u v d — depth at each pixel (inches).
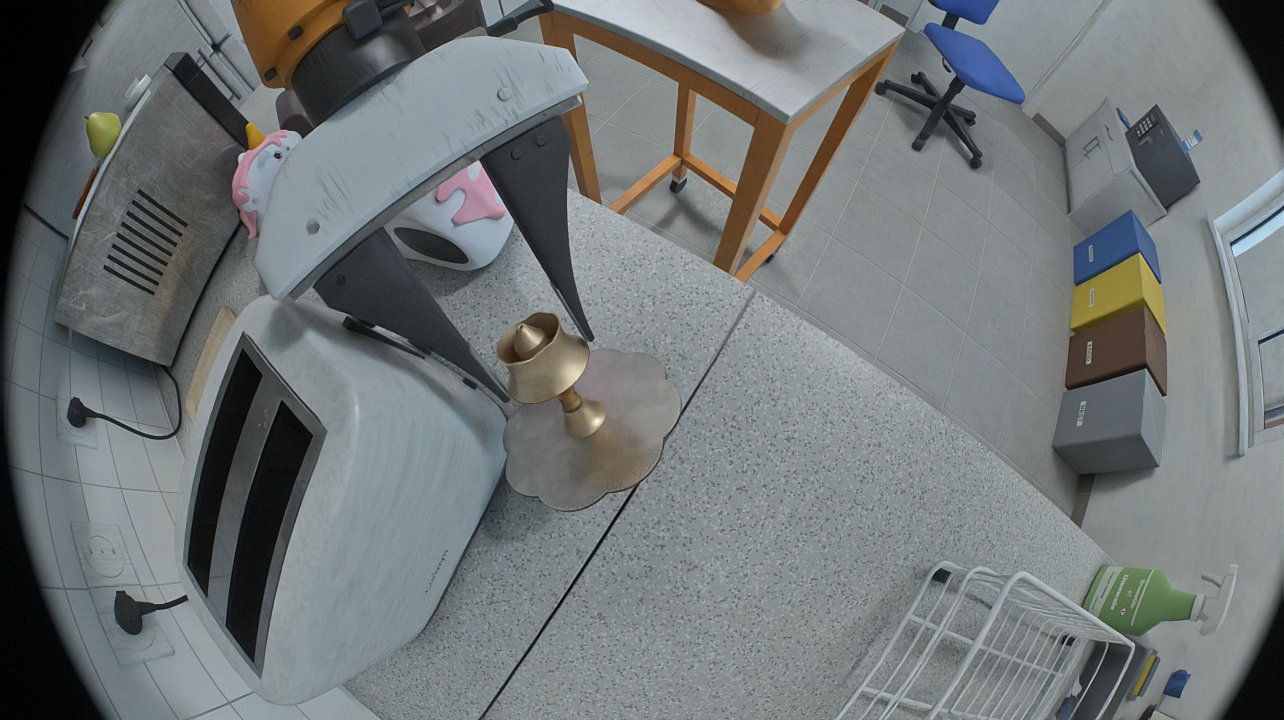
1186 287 29.20
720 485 12.88
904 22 71.13
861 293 53.03
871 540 12.51
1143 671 8.49
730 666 11.46
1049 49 48.86
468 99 5.01
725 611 11.94
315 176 4.25
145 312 9.32
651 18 16.55
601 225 14.80
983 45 43.22
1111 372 39.66
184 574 4.40
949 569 12.21
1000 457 48.25
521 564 12.10
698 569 12.25
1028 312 53.93
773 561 12.35
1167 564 19.60
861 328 51.87
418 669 10.86
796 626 11.82
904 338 51.80
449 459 8.58
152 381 12.17
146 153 5.71
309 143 3.97
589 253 14.53
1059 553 12.15
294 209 4.26
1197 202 23.90
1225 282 17.18
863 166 58.35
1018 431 49.19
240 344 5.83
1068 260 57.54
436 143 5.09
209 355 12.93
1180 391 28.24
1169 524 22.53
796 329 14.11
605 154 56.91
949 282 54.19
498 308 13.99
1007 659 11.04
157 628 3.63
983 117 65.25
